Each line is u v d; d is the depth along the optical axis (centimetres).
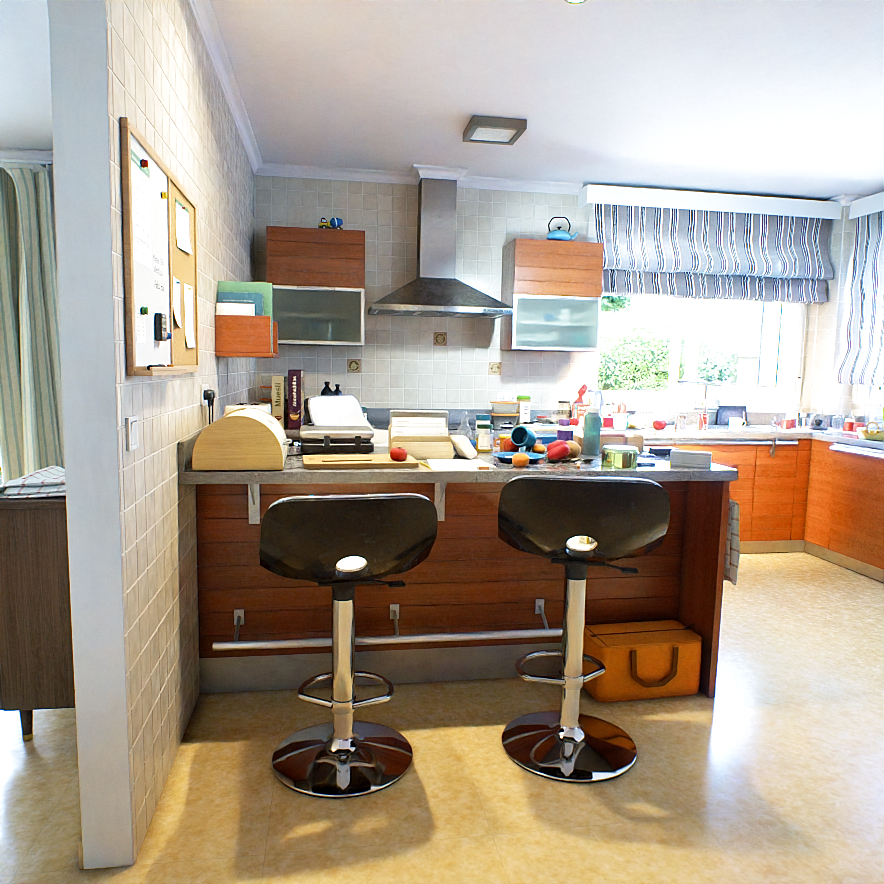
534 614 288.1
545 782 216.7
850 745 241.1
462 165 457.5
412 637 268.0
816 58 289.1
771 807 205.8
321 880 173.1
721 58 291.8
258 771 219.2
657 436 467.7
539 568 286.1
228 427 232.3
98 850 174.8
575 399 519.3
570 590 229.4
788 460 487.6
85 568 166.5
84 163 156.4
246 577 267.5
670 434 469.0
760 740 243.6
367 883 172.5
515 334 470.3
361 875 175.2
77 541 165.5
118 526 166.6
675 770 224.4
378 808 202.2
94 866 175.1
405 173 475.4
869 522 434.3
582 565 227.2
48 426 450.1
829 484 471.3
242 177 402.5
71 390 161.4
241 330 306.5
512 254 470.4
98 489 164.9
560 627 290.6
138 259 176.7
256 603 269.2
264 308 314.6
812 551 495.1
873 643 333.8
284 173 467.1
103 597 167.9
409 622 279.9
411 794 209.2
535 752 228.6
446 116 368.0
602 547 211.4
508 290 480.7
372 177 476.3
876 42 273.4
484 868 178.6
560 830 194.0
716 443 475.2
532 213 498.3
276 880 172.8
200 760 224.5
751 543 496.0
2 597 222.1
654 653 270.2
